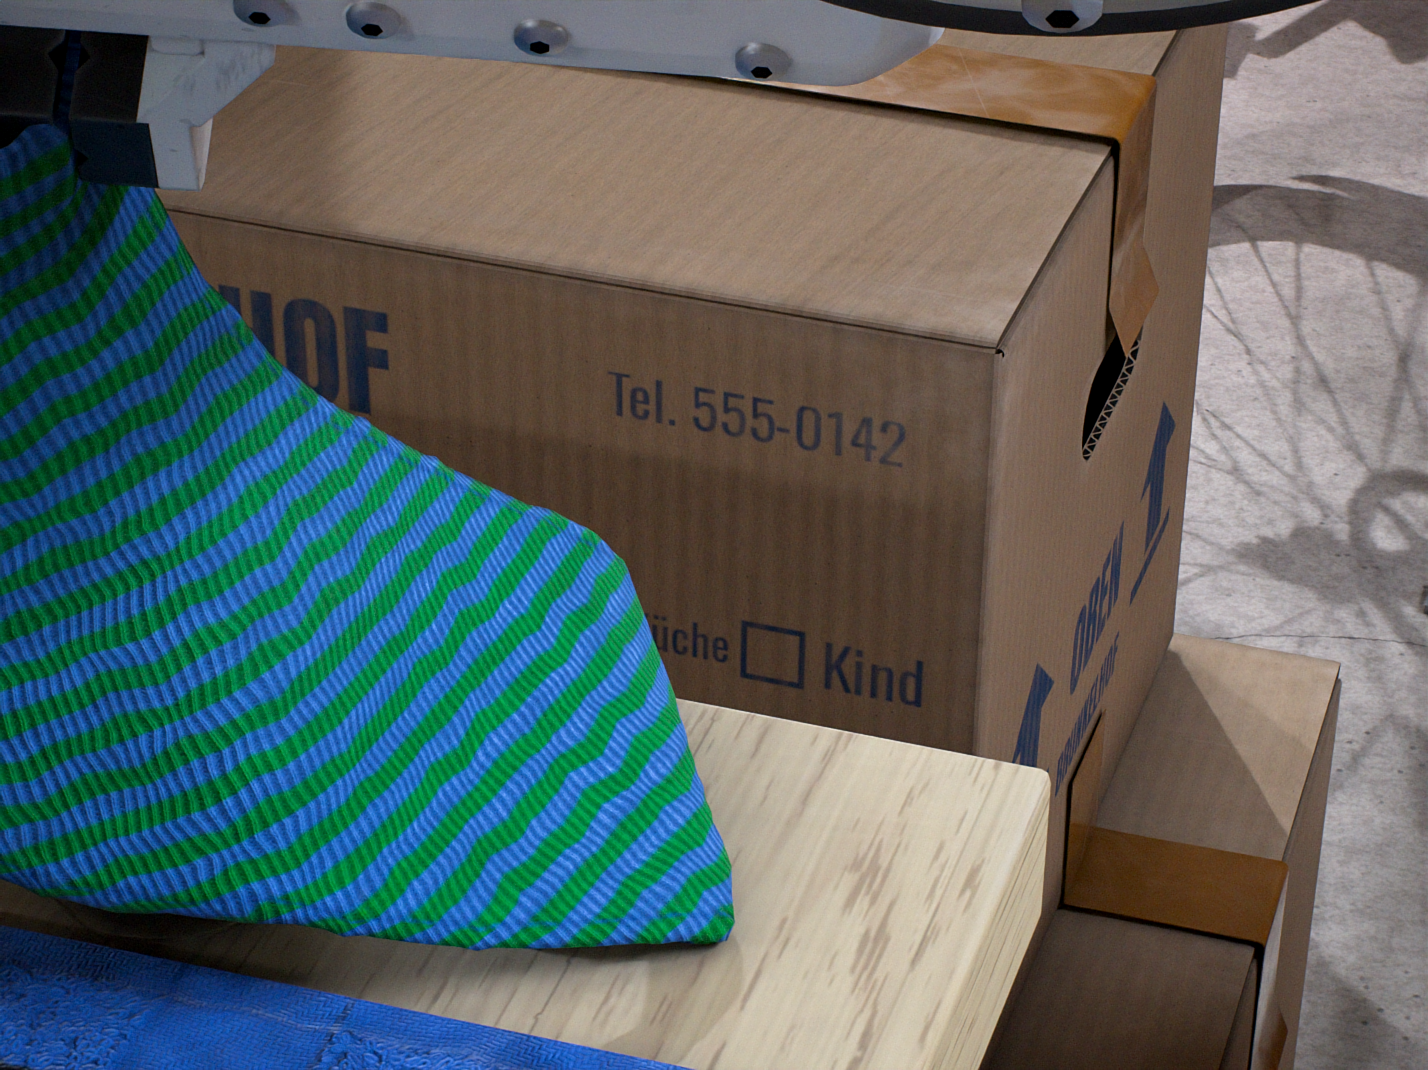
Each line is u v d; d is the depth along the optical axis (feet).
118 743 1.609
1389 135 8.557
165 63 1.407
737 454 3.519
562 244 3.516
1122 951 4.195
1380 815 6.292
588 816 1.765
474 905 1.708
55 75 1.427
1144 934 4.222
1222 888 4.278
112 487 1.557
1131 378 4.049
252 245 3.577
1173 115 4.006
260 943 1.770
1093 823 4.334
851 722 3.635
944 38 3.940
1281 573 6.942
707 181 3.637
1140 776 4.484
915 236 3.539
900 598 3.541
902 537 3.504
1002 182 3.646
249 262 3.588
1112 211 3.762
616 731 1.799
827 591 3.566
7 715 1.596
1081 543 3.929
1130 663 4.404
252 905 1.646
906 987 1.748
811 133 3.736
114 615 1.583
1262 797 4.451
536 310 3.508
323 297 3.581
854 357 3.419
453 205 3.585
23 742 1.603
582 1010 1.731
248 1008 1.707
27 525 1.552
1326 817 6.285
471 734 1.738
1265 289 7.905
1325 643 6.741
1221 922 4.224
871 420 3.448
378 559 1.687
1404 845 6.220
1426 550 7.018
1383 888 6.118
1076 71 3.848
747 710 3.670
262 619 1.615
